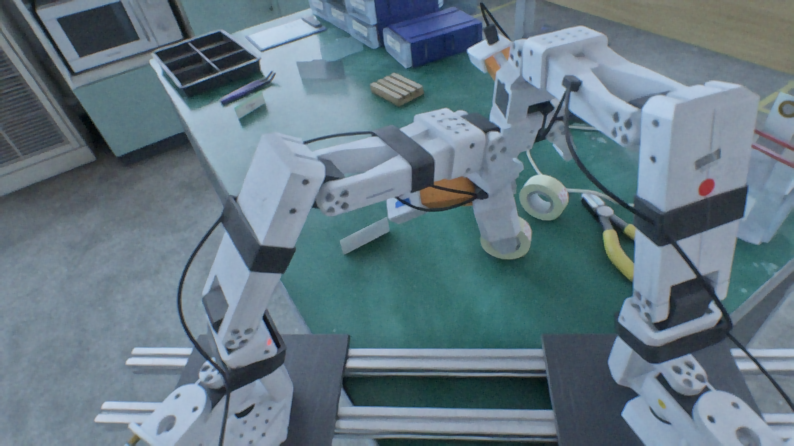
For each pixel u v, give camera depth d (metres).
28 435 1.240
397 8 0.988
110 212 1.933
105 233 1.835
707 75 2.226
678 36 0.605
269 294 0.304
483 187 0.385
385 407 0.420
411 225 0.591
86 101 1.897
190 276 1.611
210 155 0.765
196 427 0.328
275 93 0.907
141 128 2.071
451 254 0.547
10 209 2.028
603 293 0.484
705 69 2.270
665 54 2.426
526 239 0.502
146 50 2.039
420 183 0.323
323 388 0.411
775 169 0.448
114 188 2.060
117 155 2.074
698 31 0.581
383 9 0.971
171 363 0.454
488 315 0.480
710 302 0.291
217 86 0.954
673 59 2.378
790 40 0.504
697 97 0.233
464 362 0.422
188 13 1.934
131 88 1.964
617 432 0.358
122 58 1.999
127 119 2.019
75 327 1.498
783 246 0.504
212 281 0.327
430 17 0.972
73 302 1.580
